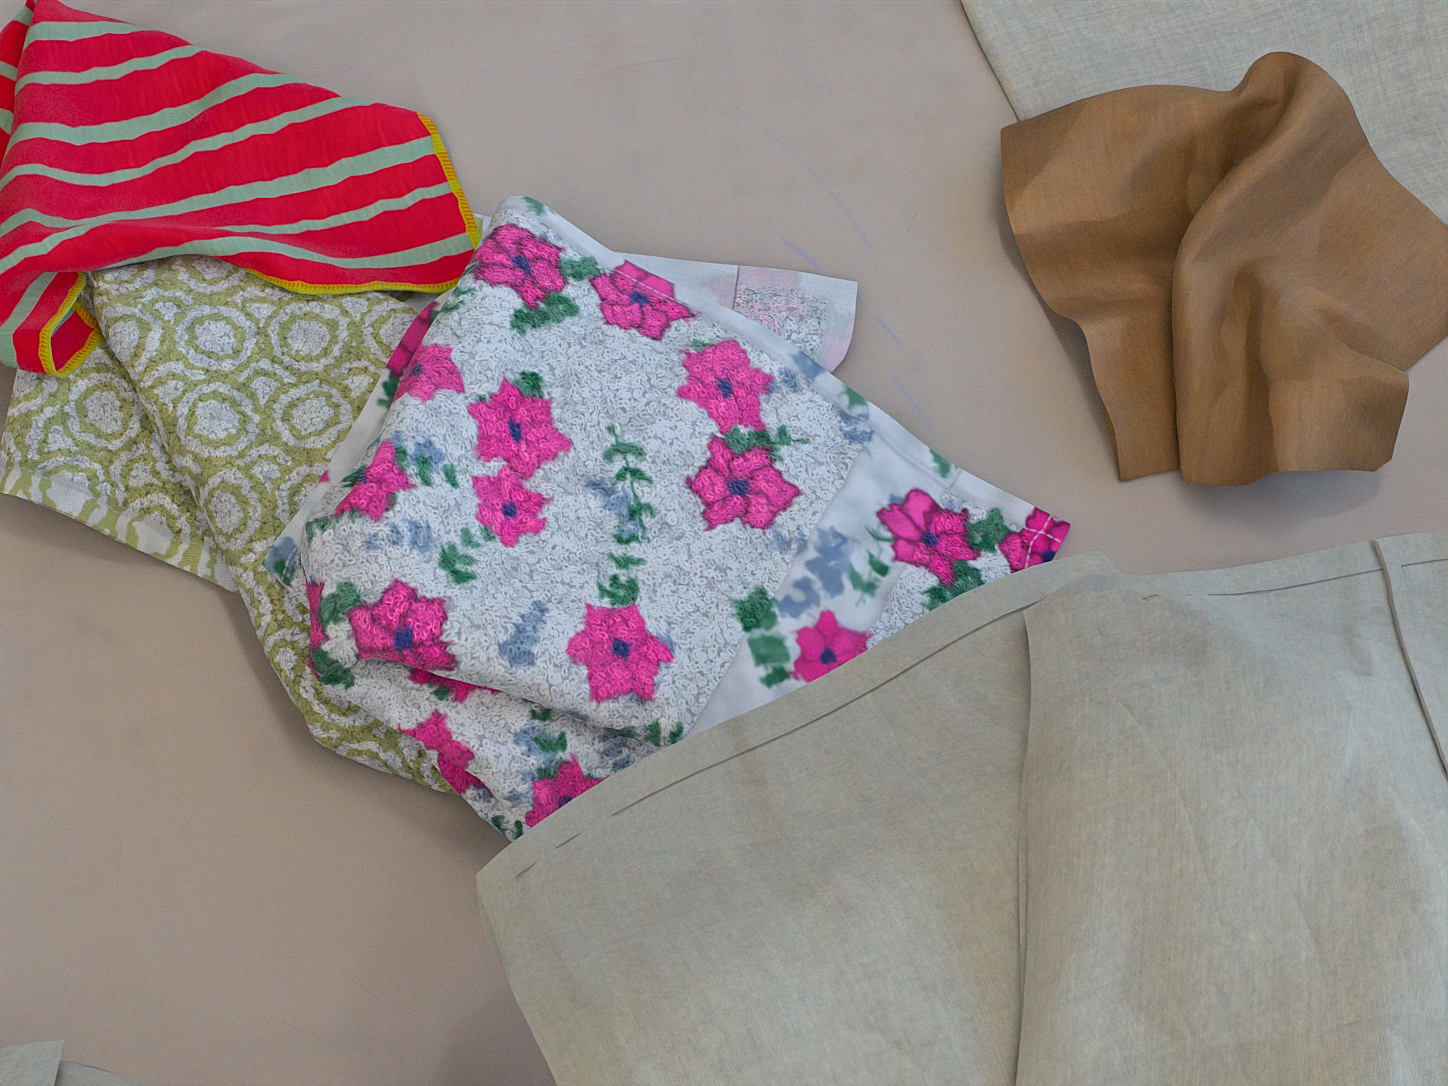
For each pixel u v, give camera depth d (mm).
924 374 1232
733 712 1145
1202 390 1203
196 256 1222
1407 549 1113
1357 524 1213
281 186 1247
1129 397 1218
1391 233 1236
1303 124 1203
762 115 1267
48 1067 1081
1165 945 958
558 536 1153
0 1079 1075
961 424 1226
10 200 1213
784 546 1173
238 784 1180
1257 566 1097
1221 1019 955
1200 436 1203
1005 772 1003
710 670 1149
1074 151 1228
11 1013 1153
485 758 1130
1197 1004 956
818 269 1246
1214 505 1215
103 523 1194
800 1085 961
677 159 1261
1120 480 1216
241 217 1234
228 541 1180
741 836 1037
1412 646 1034
